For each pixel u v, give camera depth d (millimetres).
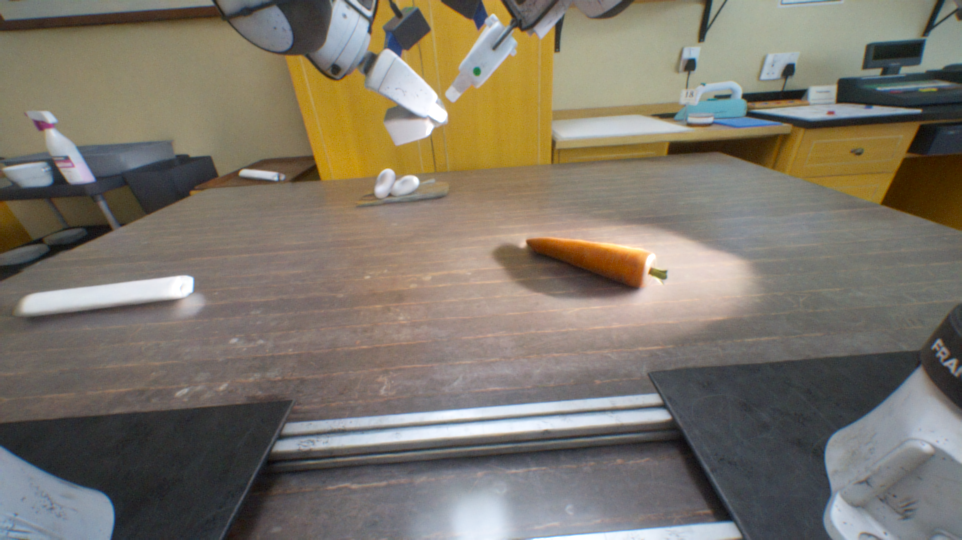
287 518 288
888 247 610
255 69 1647
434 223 834
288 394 403
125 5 1511
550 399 375
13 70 1624
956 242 611
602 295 536
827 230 680
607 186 1001
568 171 1166
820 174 1374
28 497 213
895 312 463
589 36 1619
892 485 210
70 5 1506
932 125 1319
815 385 328
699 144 1840
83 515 242
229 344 488
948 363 191
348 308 547
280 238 811
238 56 1620
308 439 317
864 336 428
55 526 217
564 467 311
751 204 819
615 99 1750
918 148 1352
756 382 335
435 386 400
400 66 437
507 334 471
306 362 447
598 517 275
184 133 1774
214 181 1472
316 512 291
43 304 561
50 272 726
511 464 316
